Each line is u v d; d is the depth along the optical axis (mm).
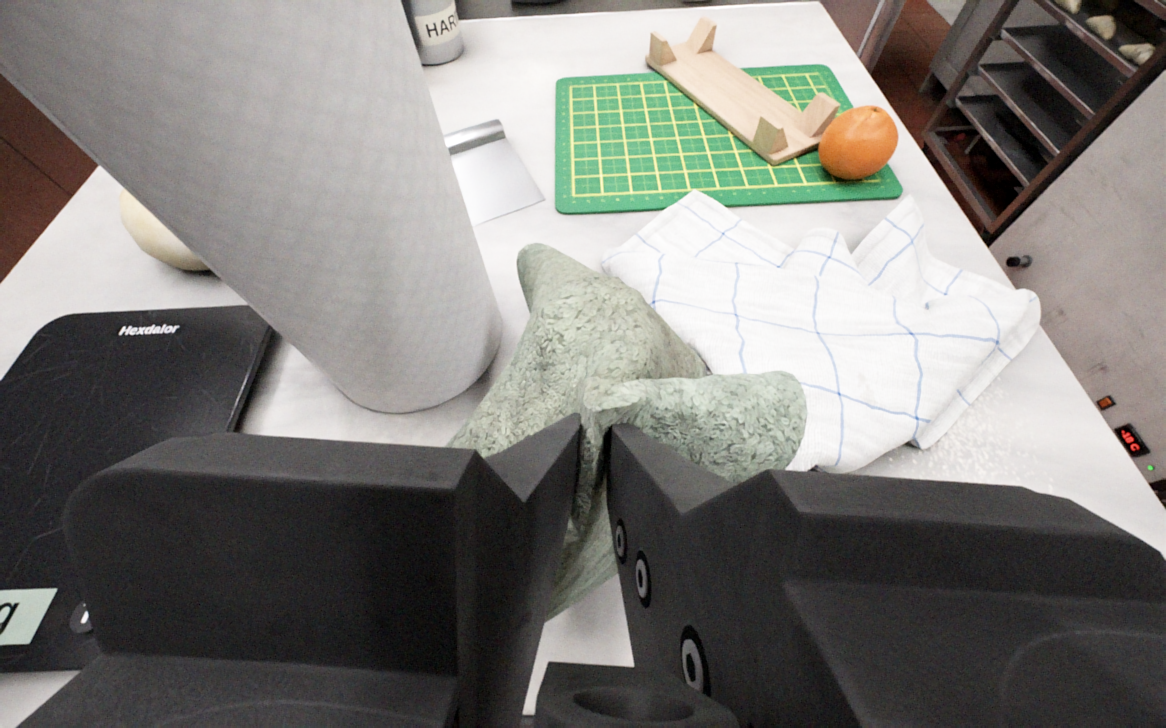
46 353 309
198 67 120
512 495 50
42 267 378
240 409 286
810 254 318
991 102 1517
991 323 266
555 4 601
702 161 415
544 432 91
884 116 355
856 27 1573
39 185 1213
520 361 138
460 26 577
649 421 109
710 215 374
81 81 118
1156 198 970
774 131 388
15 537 245
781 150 406
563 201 393
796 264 316
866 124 356
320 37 133
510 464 70
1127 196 1021
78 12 106
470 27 575
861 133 358
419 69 182
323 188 159
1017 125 1448
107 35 110
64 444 273
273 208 157
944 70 1838
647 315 130
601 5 595
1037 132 1248
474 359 290
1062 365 298
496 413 141
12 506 254
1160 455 983
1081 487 257
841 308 292
